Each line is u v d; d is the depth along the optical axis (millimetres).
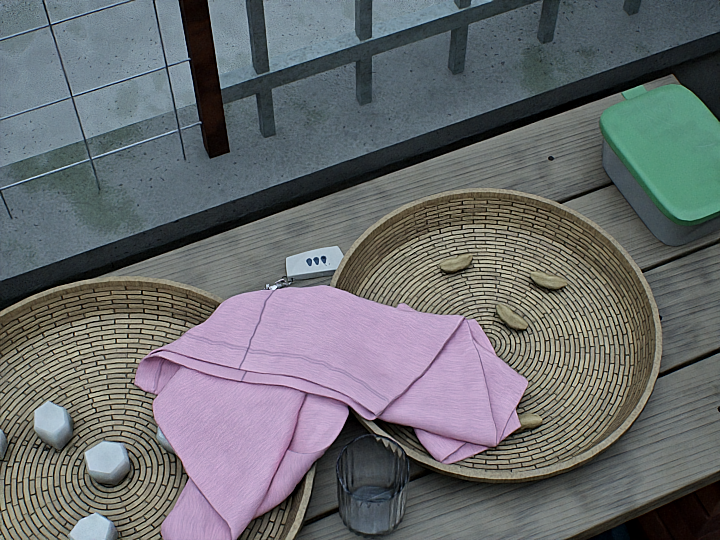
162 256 1306
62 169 1277
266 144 1359
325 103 1392
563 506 1145
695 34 1451
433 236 1314
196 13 1166
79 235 1290
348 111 1385
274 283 1286
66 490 1153
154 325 1254
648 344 1207
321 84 1408
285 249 1310
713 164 1285
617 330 1248
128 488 1153
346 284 1253
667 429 1189
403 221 1290
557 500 1148
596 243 1274
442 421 1155
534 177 1363
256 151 1353
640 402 1153
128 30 2267
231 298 1203
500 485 1157
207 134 1313
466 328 1208
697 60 1513
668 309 1266
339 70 1420
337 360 1158
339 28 2268
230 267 1297
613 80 1442
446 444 1162
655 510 1527
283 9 2296
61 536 1127
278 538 1122
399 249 1303
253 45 1243
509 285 1280
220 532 1097
